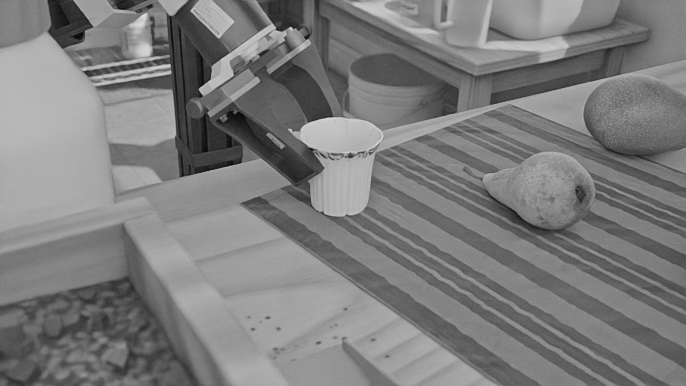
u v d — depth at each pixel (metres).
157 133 2.824
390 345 0.479
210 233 0.583
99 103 0.457
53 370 0.337
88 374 0.334
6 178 0.411
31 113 0.412
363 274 0.541
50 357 0.345
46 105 0.418
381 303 0.515
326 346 0.477
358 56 3.234
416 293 0.524
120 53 3.145
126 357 0.334
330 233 0.585
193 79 0.884
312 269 0.547
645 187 0.662
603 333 0.494
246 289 0.524
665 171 0.688
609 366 0.468
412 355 0.472
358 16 2.095
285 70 0.619
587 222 0.610
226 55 0.570
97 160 0.453
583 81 2.245
